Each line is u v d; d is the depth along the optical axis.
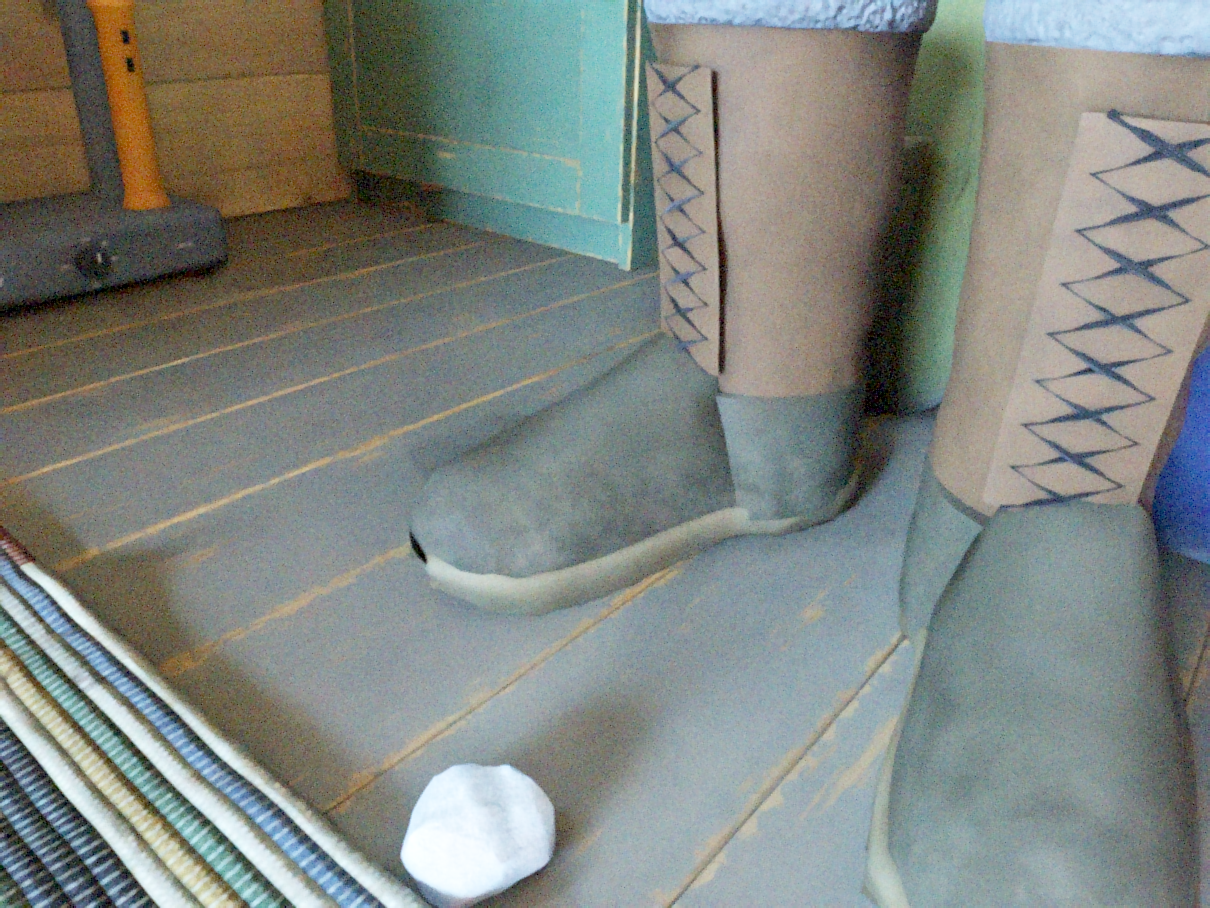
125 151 1.009
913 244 0.680
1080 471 0.366
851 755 0.410
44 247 0.919
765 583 0.533
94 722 0.399
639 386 0.525
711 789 0.390
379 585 0.520
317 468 0.647
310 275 1.096
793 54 0.428
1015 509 0.385
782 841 0.366
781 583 0.534
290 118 1.389
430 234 1.304
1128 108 0.294
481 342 0.895
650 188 1.128
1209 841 0.367
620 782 0.392
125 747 0.386
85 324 0.916
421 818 0.340
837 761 0.407
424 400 0.762
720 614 0.505
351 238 1.271
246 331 0.907
